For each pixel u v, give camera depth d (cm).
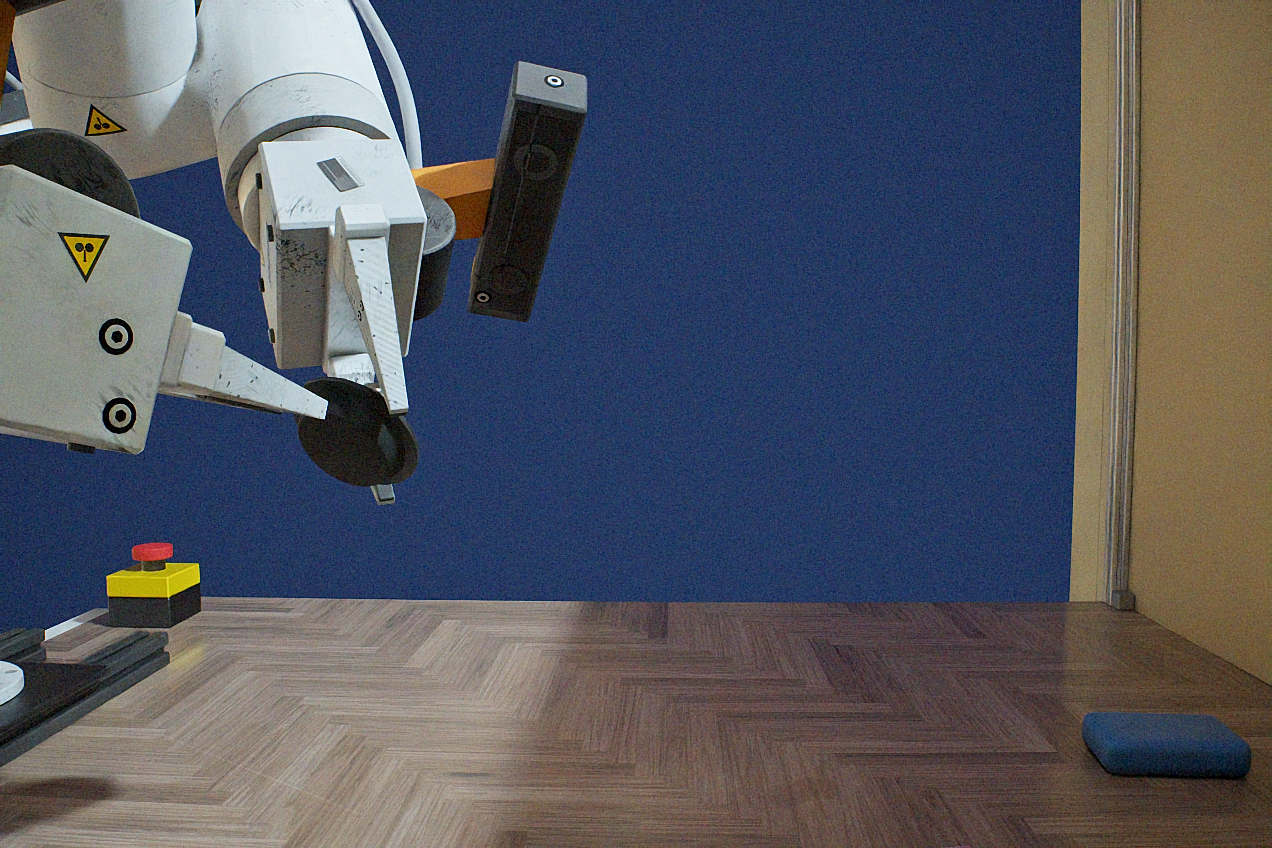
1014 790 60.1
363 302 31.4
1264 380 79.1
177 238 22.6
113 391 21.5
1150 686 78.5
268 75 38.1
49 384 20.2
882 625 98.1
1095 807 57.4
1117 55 101.2
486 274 44.2
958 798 59.2
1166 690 77.4
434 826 56.1
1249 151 80.6
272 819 56.7
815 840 54.3
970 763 64.3
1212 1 85.6
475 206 41.0
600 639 94.0
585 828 56.0
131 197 23.5
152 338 22.2
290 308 35.9
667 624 99.2
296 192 33.8
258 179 35.0
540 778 62.8
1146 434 100.1
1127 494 103.4
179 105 41.5
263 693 78.5
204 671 83.8
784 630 96.7
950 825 55.7
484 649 90.8
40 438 23.3
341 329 37.1
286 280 34.7
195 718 72.7
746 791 60.7
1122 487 103.8
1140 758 61.0
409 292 37.5
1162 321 96.5
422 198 38.3
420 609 105.2
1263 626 79.0
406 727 71.5
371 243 32.2
